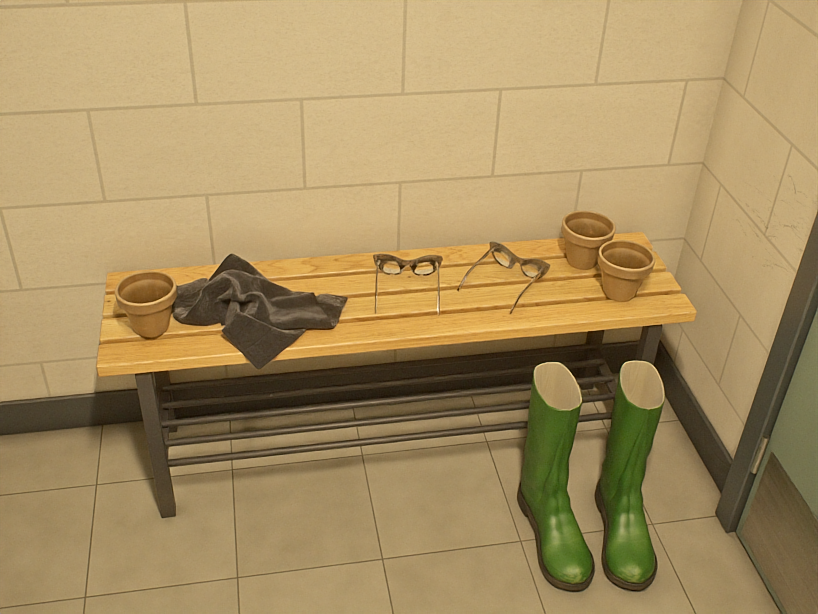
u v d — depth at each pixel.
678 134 2.099
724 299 2.110
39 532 2.035
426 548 2.033
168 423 2.100
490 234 2.171
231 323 1.837
